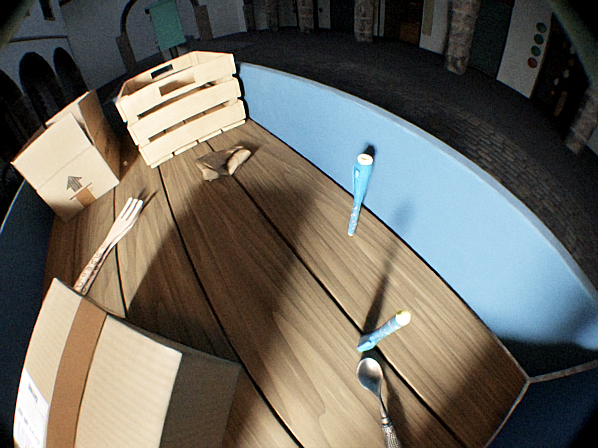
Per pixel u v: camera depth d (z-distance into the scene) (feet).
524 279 0.522
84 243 1.268
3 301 0.552
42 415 0.215
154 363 0.394
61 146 1.066
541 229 0.432
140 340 0.427
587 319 0.257
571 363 0.299
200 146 1.810
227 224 1.256
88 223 1.396
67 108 1.432
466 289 0.824
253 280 1.042
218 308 0.965
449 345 0.755
